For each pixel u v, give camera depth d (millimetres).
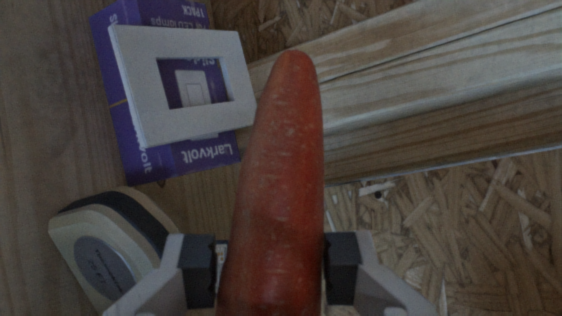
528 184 315
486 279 333
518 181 318
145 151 329
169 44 322
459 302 345
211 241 148
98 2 354
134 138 333
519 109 407
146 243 265
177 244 146
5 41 293
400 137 468
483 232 333
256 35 545
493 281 331
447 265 348
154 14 325
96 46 343
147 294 128
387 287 131
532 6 318
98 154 332
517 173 318
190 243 147
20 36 302
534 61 319
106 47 336
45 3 319
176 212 380
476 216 335
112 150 342
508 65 328
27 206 287
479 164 332
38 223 291
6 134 284
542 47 316
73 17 335
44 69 311
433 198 351
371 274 136
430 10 356
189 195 394
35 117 300
